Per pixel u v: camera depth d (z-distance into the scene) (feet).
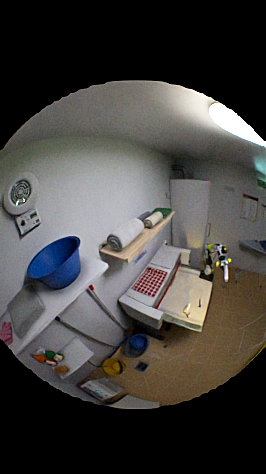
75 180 1.498
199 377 1.401
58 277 0.914
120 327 3.644
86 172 1.614
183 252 4.283
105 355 3.070
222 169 4.001
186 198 4.735
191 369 2.071
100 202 2.073
